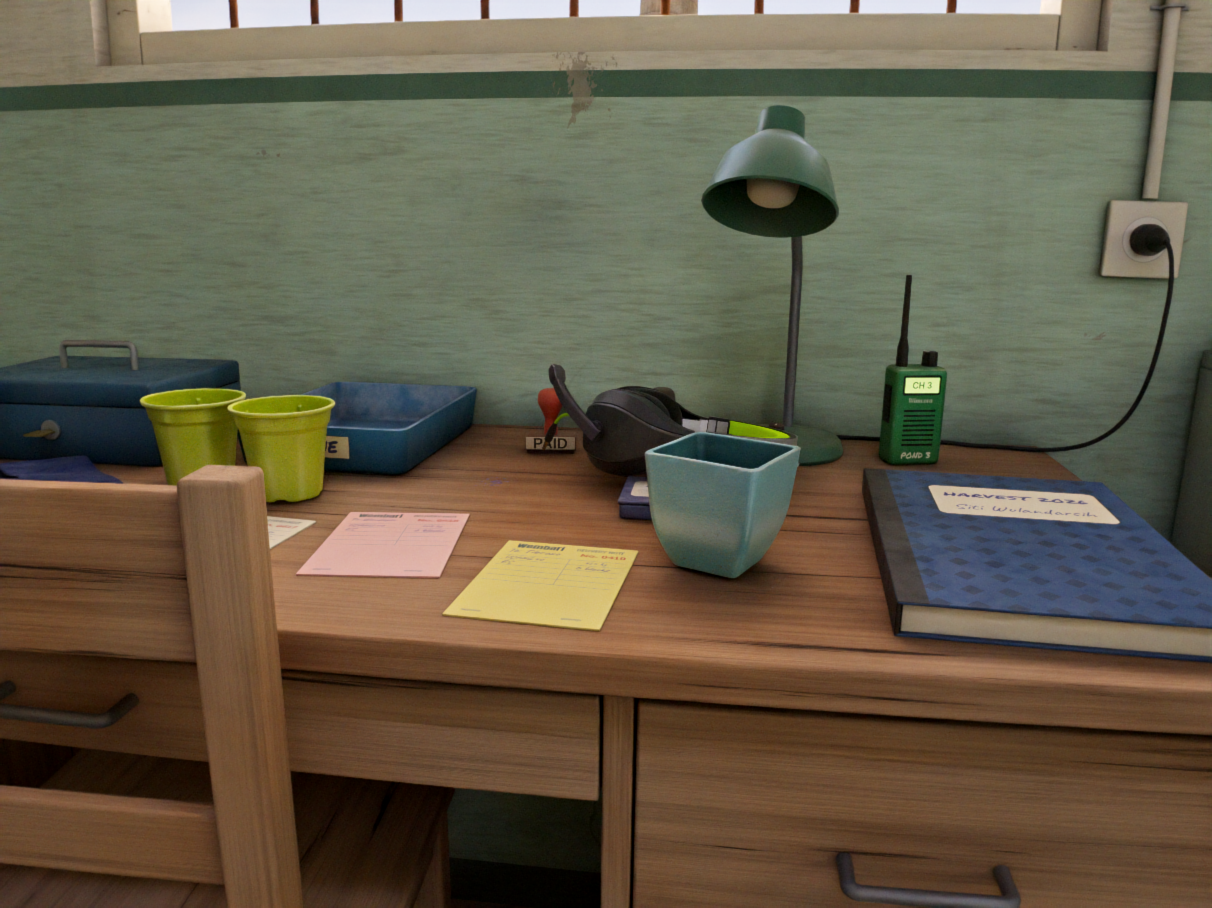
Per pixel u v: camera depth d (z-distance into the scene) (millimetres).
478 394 1185
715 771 599
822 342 1109
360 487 897
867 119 1042
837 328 1103
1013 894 561
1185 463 1070
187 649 514
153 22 1188
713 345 1128
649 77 1063
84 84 1156
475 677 573
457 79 1093
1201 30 971
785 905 617
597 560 707
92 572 508
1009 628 572
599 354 1150
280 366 1213
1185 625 545
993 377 1092
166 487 502
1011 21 1022
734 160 835
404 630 587
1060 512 758
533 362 1165
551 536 764
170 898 778
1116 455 1093
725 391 1140
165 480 914
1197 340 1049
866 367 1109
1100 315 1058
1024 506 773
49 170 1191
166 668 639
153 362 1085
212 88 1135
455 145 1112
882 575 670
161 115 1152
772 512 669
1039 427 1098
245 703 510
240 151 1150
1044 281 1057
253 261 1183
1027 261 1055
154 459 959
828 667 543
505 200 1120
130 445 959
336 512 821
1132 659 552
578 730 606
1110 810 568
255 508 500
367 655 579
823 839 601
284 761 546
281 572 681
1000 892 593
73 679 653
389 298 1170
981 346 1085
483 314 1158
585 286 1132
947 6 1061
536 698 604
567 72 1074
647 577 679
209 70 1130
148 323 1224
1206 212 1015
